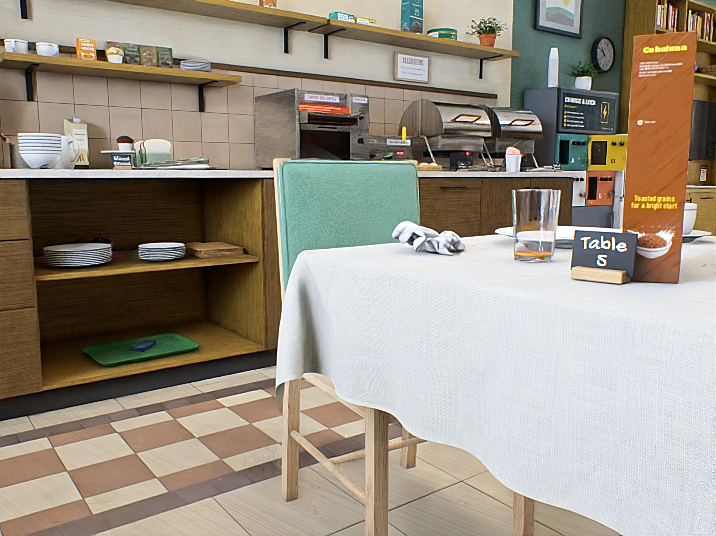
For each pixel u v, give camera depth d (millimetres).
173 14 3053
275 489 1762
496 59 4297
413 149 3780
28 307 2213
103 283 2983
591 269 734
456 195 3391
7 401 2262
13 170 2119
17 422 2245
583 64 5013
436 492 1747
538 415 659
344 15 3443
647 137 711
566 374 636
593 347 610
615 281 714
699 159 6089
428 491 1750
